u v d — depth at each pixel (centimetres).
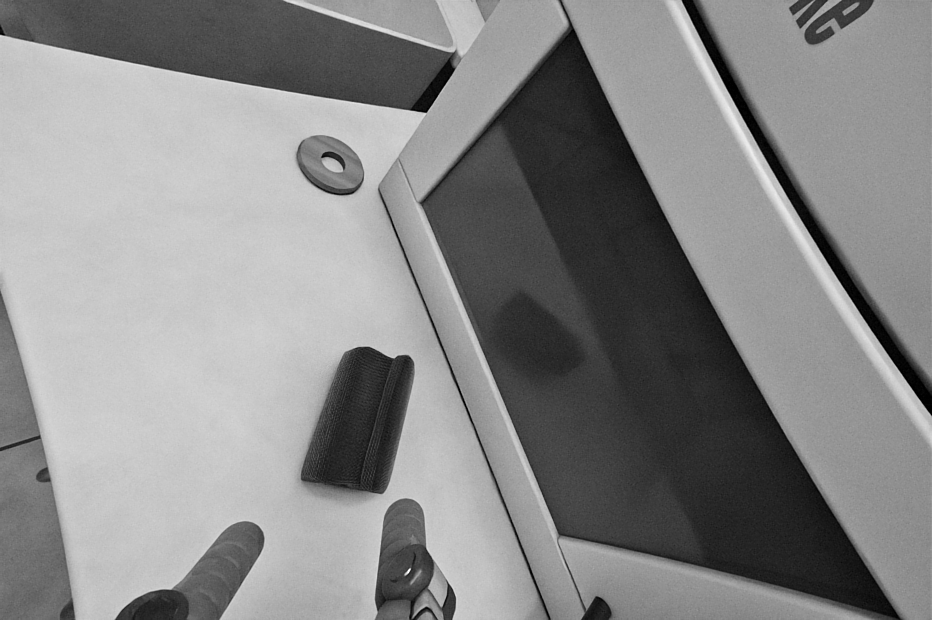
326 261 31.1
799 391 15.9
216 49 46.7
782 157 16.1
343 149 35.2
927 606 15.1
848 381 14.9
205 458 22.6
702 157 16.5
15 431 79.8
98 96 26.3
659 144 17.6
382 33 52.3
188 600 10.8
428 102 86.7
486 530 31.0
